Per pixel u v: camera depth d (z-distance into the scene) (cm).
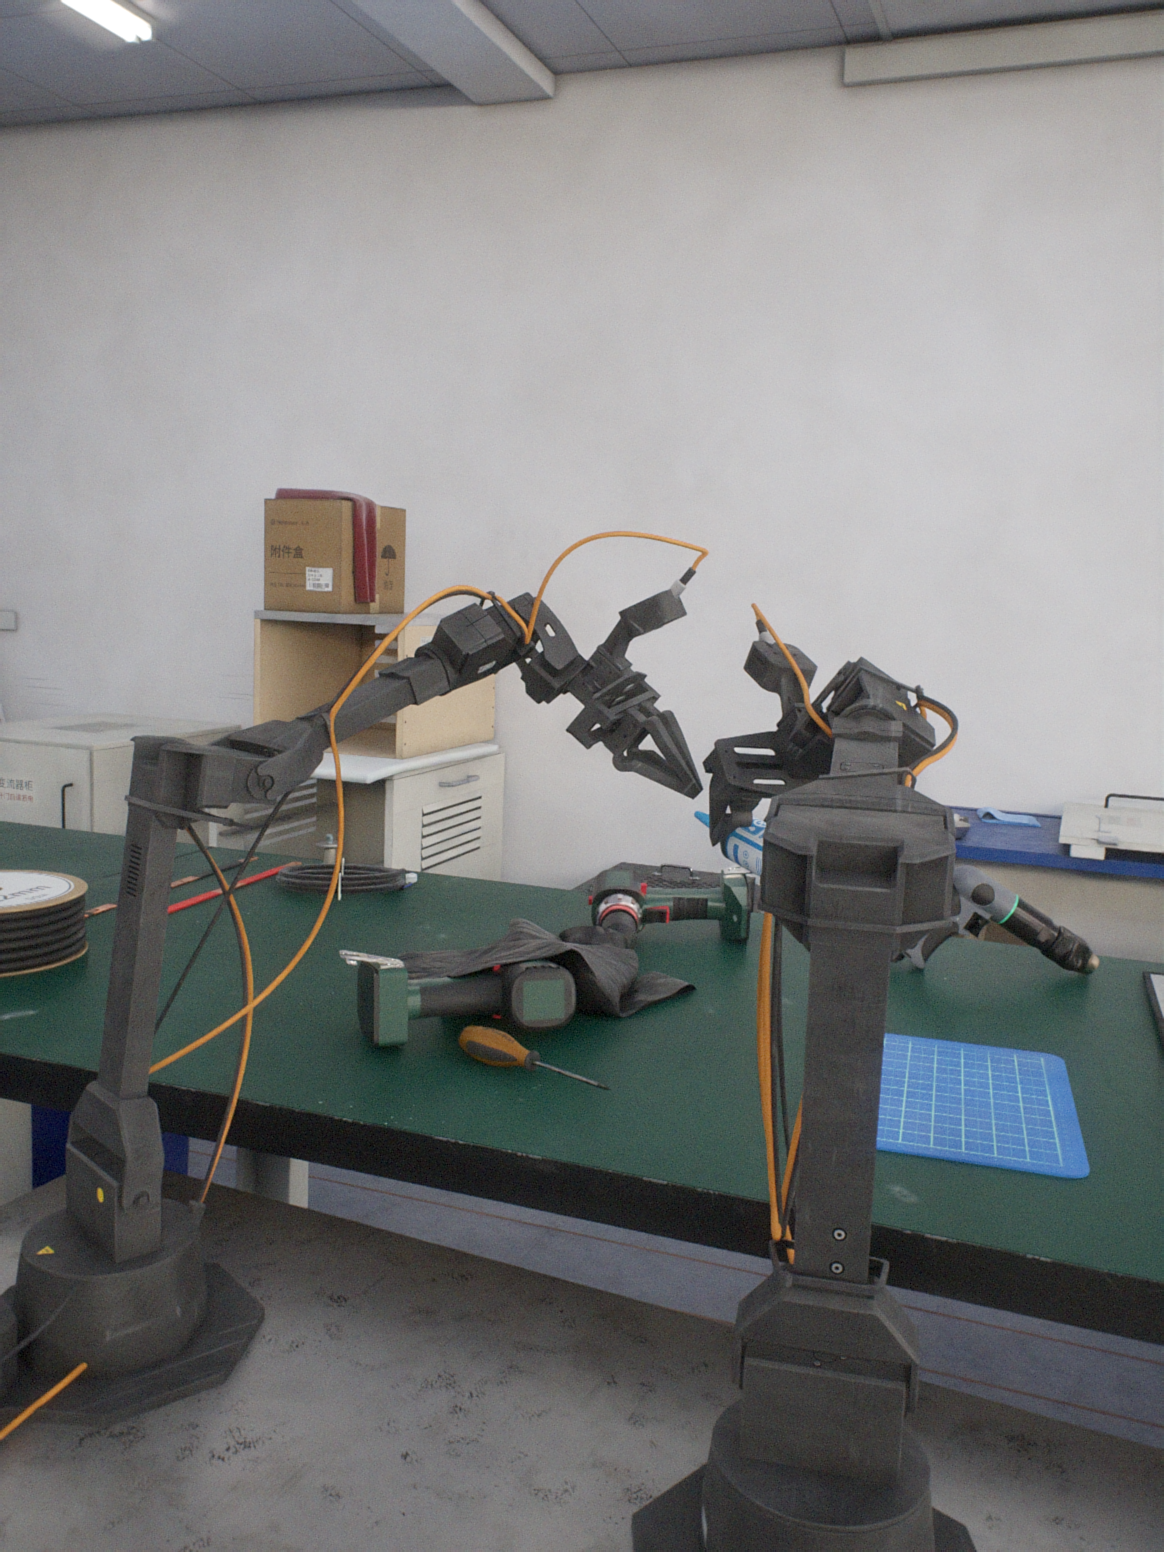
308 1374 97.2
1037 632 356.0
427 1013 131.6
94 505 457.5
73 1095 123.7
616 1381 97.8
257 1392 94.9
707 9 338.1
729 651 385.8
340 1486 85.6
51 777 379.9
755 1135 113.5
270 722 105.9
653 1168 106.3
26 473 465.9
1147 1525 85.2
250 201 423.6
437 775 366.8
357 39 365.6
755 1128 115.0
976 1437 93.1
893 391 362.0
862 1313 73.6
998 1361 225.7
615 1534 82.2
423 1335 102.7
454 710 380.3
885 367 362.0
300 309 421.8
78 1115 100.6
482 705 397.8
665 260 379.7
